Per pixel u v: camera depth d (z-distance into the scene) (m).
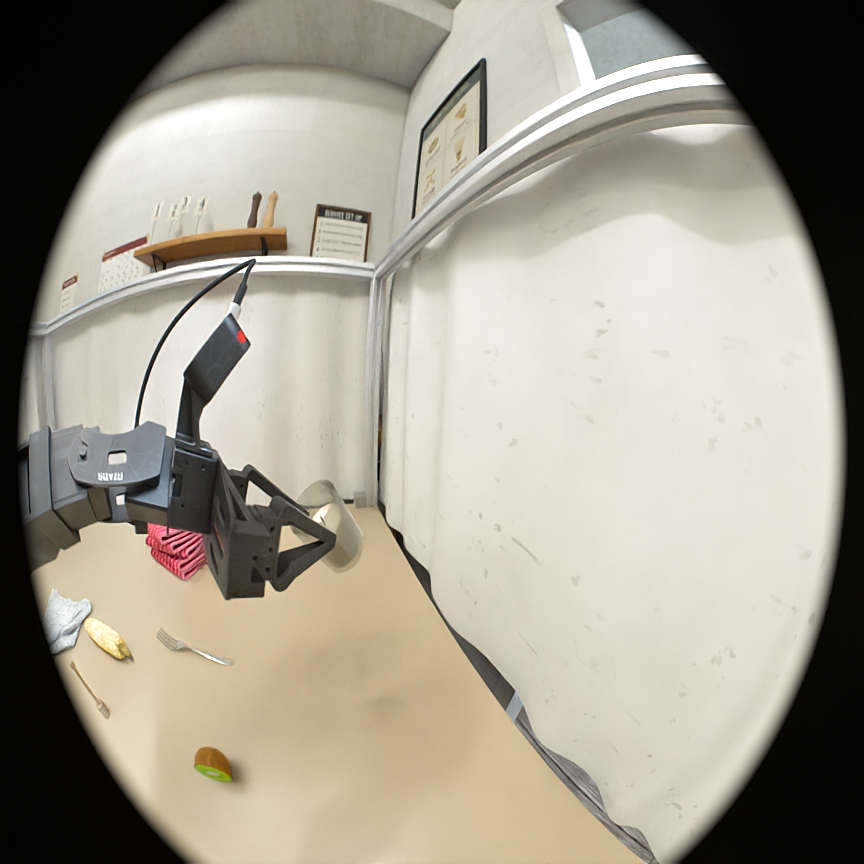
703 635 0.101
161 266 0.622
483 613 0.397
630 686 0.160
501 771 0.211
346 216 1.109
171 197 0.513
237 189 0.747
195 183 0.578
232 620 0.351
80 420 0.240
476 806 0.169
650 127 0.073
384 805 0.165
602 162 0.143
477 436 0.379
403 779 0.202
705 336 0.107
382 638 0.418
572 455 0.245
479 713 0.298
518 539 0.331
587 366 0.218
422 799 0.178
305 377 0.718
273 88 0.568
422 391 0.565
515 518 0.335
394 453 0.724
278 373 0.676
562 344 0.245
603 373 0.201
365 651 0.386
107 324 0.272
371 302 0.713
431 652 0.403
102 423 0.321
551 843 0.101
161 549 0.355
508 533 0.348
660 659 0.138
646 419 0.160
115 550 0.293
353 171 1.043
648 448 0.160
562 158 0.168
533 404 0.297
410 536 0.654
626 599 0.173
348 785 0.180
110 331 0.288
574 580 0.238
